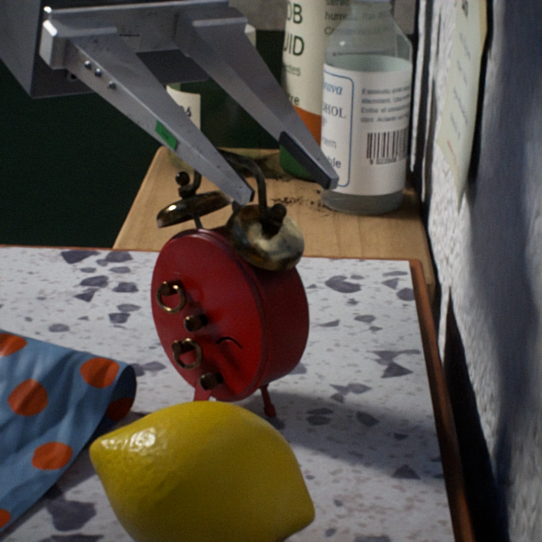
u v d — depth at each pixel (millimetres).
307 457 522
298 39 934
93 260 728
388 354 617
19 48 525
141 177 1098
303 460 520
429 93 924
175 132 459
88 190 1104
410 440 537
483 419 575
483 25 603
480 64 615
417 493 497
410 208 909
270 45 1054
